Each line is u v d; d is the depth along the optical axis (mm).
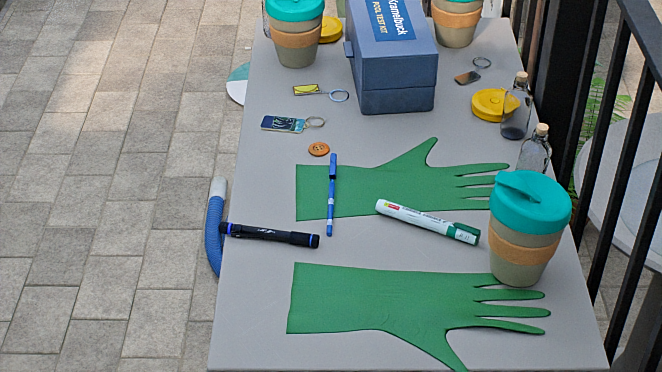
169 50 3189
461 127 1275
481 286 1034
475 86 1355
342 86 1359
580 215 1163
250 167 1211
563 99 1290
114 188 2602
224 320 1001
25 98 2968
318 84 1364
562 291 1028
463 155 1225
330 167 1189
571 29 1213
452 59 1415
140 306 2244
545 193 995
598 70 3056
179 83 3023
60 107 2924
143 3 3461
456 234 1085
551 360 951
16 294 2280
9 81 3050
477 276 1045
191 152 2729
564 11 1195
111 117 2877
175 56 3157
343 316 999
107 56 3166
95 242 2426
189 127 2828
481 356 957
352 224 1121
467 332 983
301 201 1154
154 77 3054
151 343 2151
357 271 1052
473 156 1223
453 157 1222
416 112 1304
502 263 1008
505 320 995
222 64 3112
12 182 2635
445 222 1094
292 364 952
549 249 982
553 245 983
